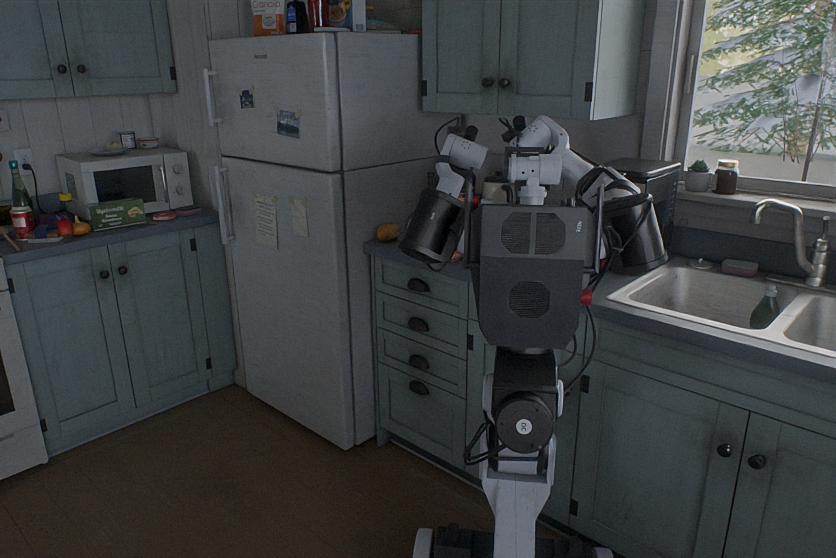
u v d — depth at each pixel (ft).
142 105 10.070
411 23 8.947
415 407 7.959
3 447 7.698
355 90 7.128
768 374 4.849
